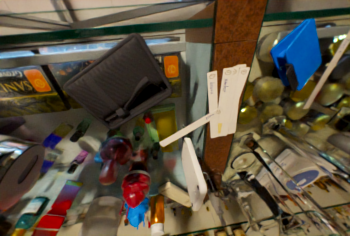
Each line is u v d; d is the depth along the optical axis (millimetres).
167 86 195
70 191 289
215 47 187
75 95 183
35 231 204
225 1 159
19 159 182
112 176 188
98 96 186
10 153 182
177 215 1183
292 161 318
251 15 171
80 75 171
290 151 329
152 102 206
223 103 240
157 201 377
